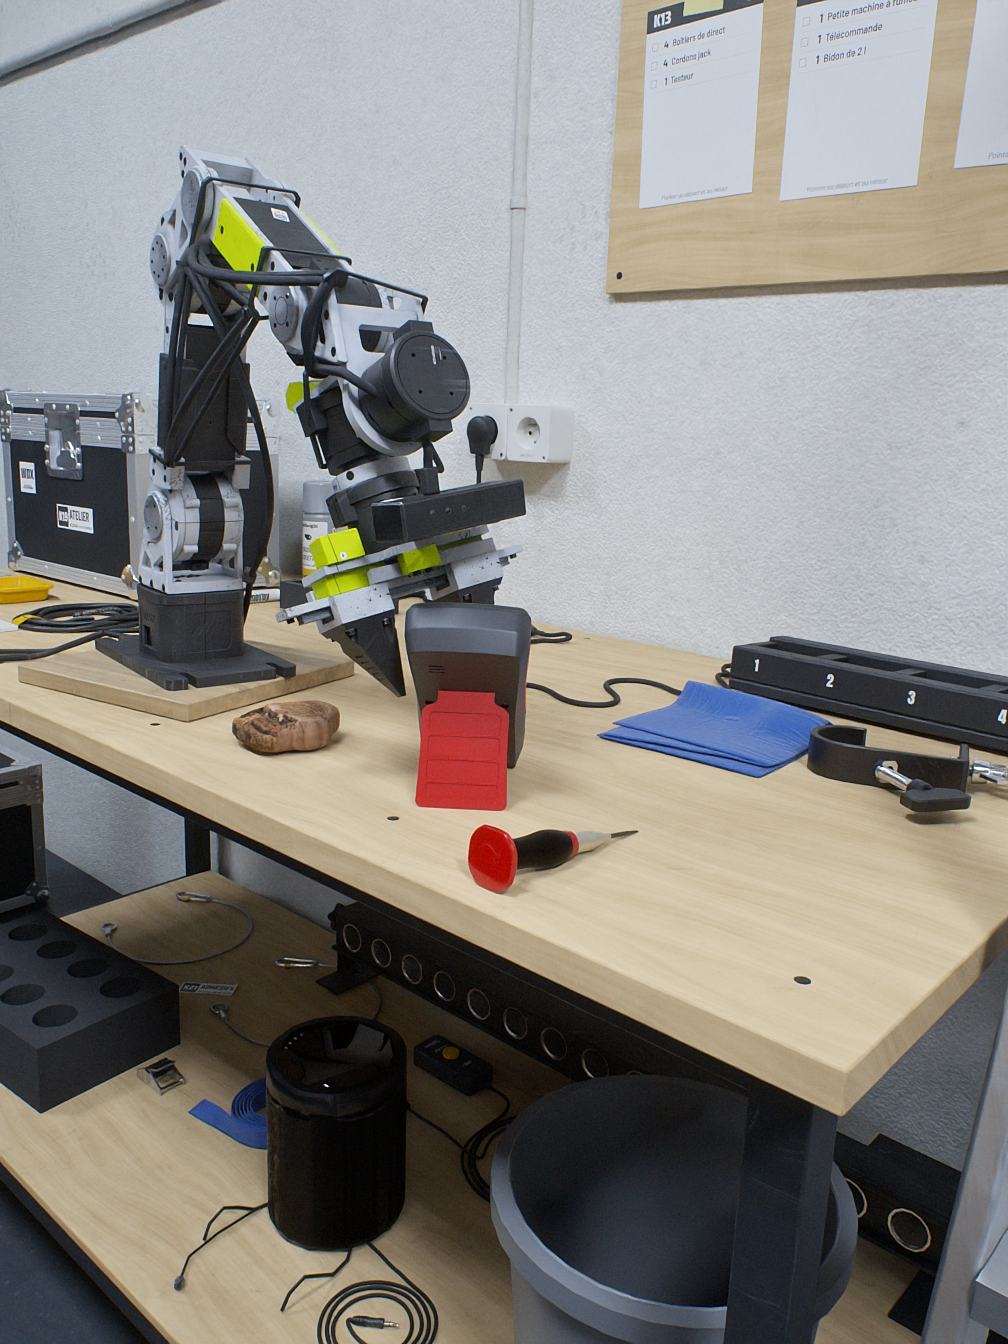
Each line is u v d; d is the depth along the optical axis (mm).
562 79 1331
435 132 1480
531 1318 795
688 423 1280
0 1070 1397
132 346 2066
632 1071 1304
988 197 1017
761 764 860
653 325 1293
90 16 2005
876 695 998
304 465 1769
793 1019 500
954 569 1097
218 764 826
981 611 1085
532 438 1399
